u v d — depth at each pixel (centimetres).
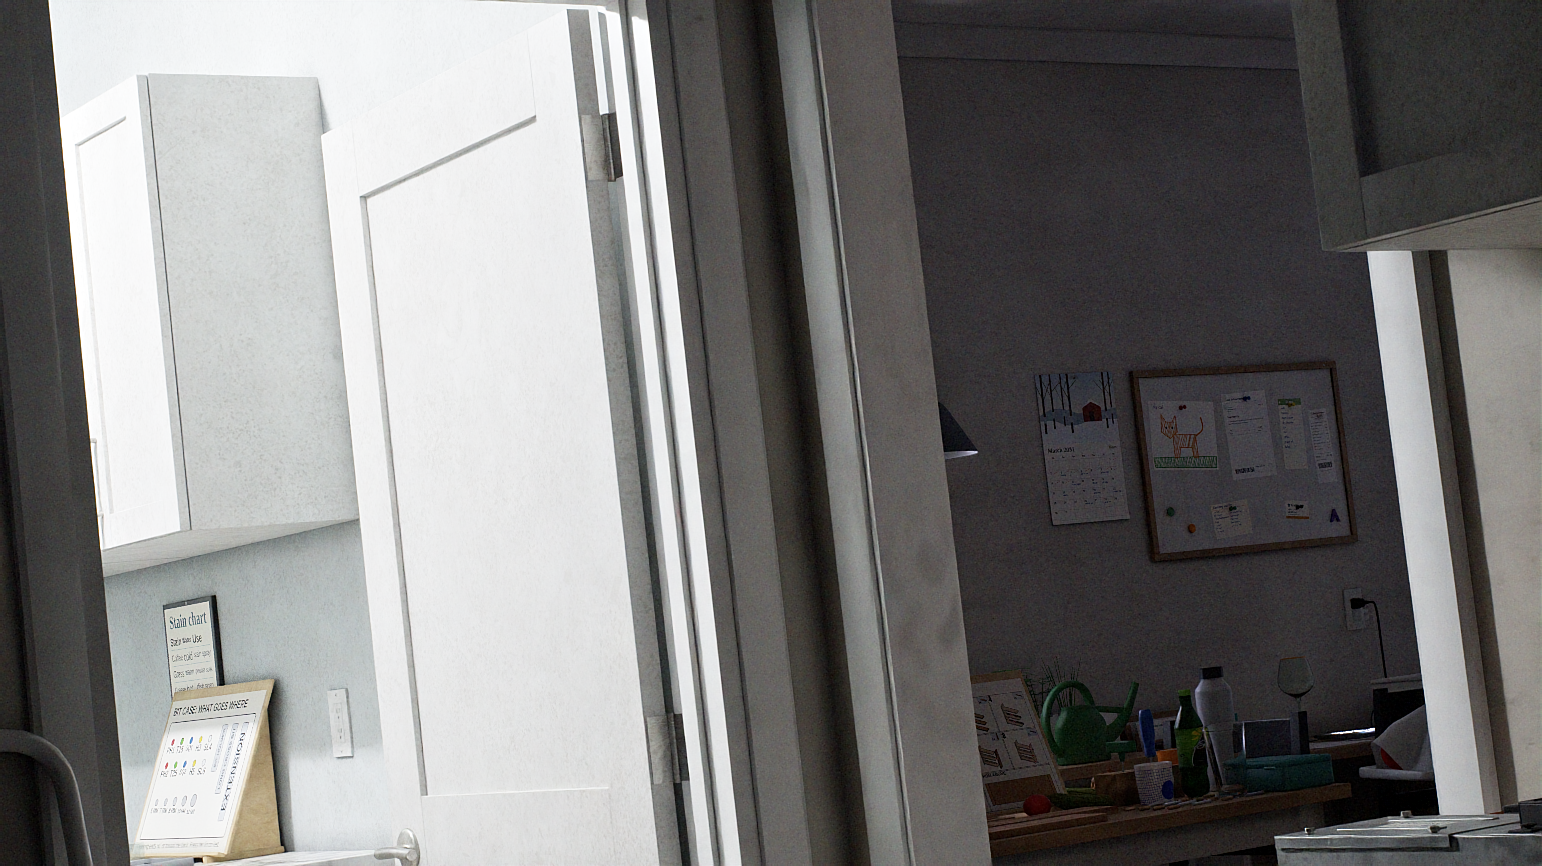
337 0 490.5
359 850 498.7
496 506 416.1
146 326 480.6
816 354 380.1
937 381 752.2
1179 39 809.6
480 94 411.2
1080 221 787.1
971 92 771.1
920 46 761.1
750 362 381.1
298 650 515.0
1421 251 294.8
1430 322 294.2
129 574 576.0
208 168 484.4
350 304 451.0
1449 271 293.2
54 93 333.0
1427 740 622.4
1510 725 289.6
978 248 765.7
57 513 325.3
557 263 395.0
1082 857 578.1
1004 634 754.2
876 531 373.7
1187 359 803.0
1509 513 288.4
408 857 430.6
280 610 520.2
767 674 376.6
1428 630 296.0
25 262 326.8
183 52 542.8
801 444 386.1
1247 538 806.3
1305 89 267.2
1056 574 766.6
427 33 465.3
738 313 381.0
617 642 386.7
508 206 408.3
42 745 318.3
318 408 490.2
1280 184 832.1
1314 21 265.9
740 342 380.6
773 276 387.0
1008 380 765.8
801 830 376.3
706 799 376.5
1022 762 631.2
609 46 388.8
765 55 389.0
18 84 329.1
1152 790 613.4
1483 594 291.6
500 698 418.2
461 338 422.5
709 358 378.5
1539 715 286.5
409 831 442.0
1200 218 812.6
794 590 382.4
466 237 419.5
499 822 418.2
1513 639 288.7
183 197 481.2
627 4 384.7
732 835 373.8
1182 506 794.0
